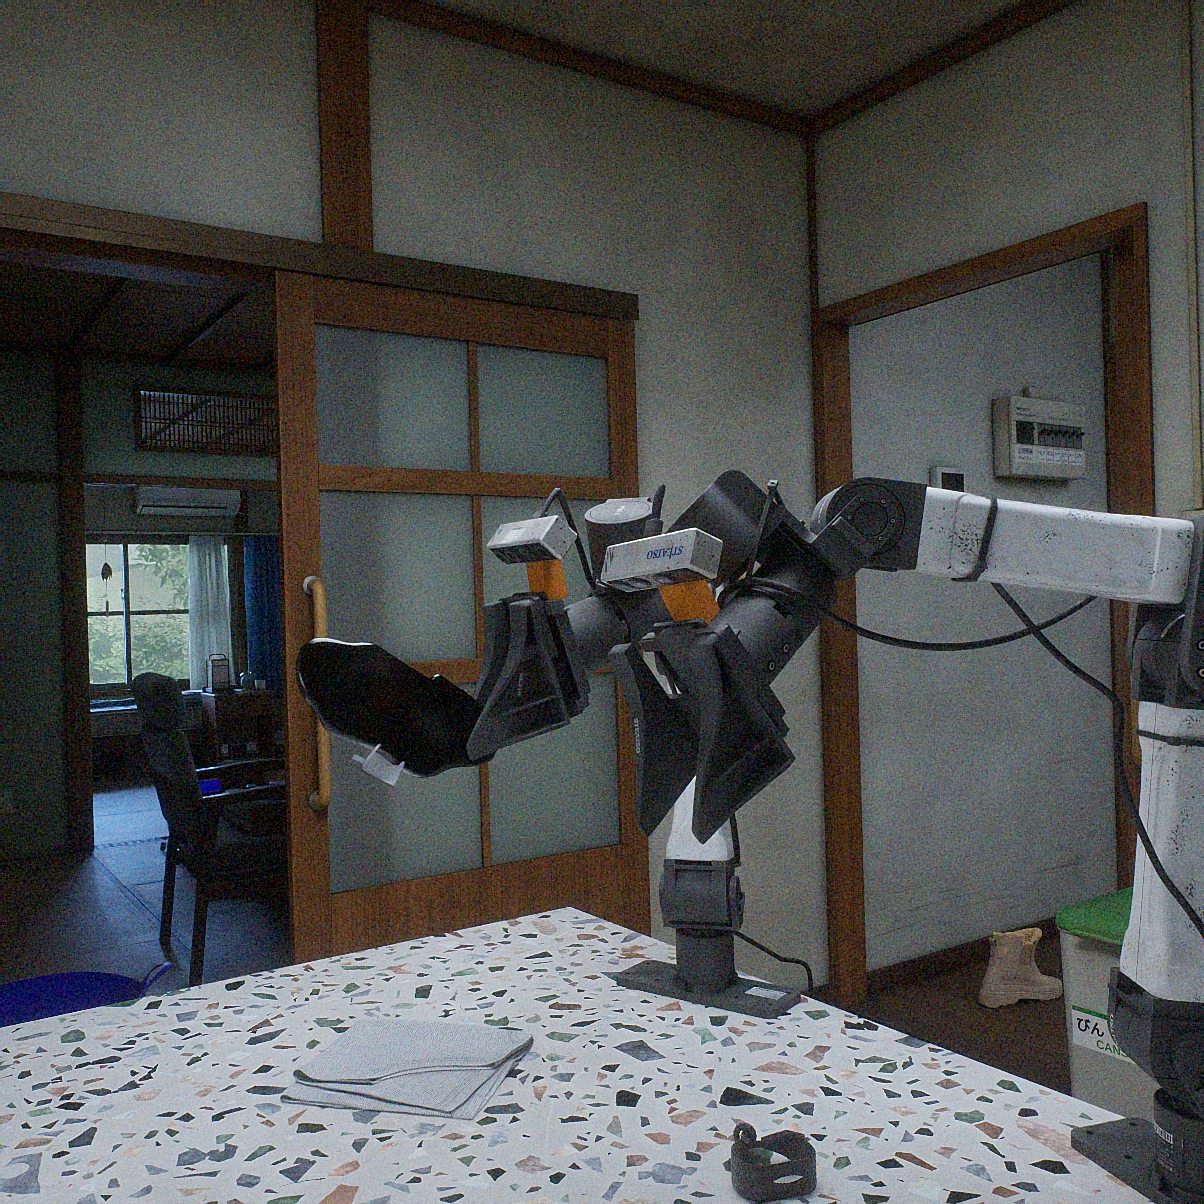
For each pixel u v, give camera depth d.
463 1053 1.039
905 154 2.999
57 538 5.734
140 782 8.122
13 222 2.056
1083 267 4.050
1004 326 3.791
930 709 3.555
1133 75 2.462
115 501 9.566
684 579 0.692
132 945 4.088
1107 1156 0.814
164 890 4.104
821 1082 0.976
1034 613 3.861
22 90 2.135
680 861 1.199
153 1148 0.889
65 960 3.930
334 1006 1.197
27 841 5.639
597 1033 1.101
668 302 2.993
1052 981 3.304
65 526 5.741
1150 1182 0.777
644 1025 1.119
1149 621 0.800
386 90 2.550
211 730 8.397
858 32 2.768
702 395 3.054
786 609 0.740
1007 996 3.245
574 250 2.829
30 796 5.649
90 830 5.787
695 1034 1.092
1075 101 2.580
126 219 2.165
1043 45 2.646
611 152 2.896
